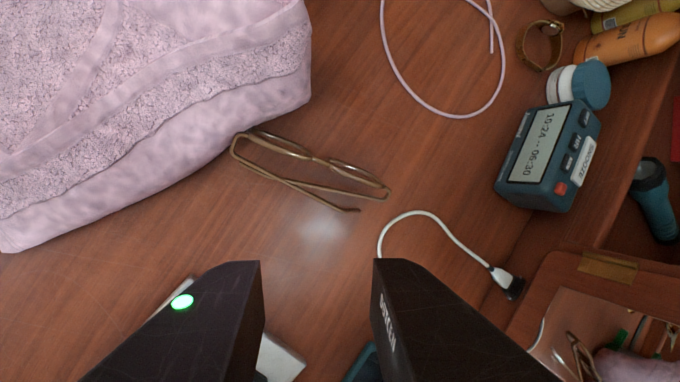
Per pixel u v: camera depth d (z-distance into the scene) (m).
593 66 0.320
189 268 0.239
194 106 0.194
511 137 0.345
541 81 0.356
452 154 0.317
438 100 0.307
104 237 0.217
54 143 0.163
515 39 0.337
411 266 0.095
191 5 0.154
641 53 0.301
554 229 0.333
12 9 0.161
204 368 0.059
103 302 0.219
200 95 0.189
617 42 0.320
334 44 0.266
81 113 0.167
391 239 0.300
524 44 0.342
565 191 0.285
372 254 0.294
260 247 0.257
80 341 0.215
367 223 0.290
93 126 0.172
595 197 0.313
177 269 0.236
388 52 0.280
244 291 0.082
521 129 0.335
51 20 0.165
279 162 0.257
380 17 0.276
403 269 0.094
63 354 0.212
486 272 0.347
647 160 0.327
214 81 0.183
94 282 0.217
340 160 0.271
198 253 0.241
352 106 0.276
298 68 0.180
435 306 0.078
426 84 0.300
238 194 0.248
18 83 0.164
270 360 0.254
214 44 0.163
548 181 0.278
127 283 0.225
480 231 0.339
